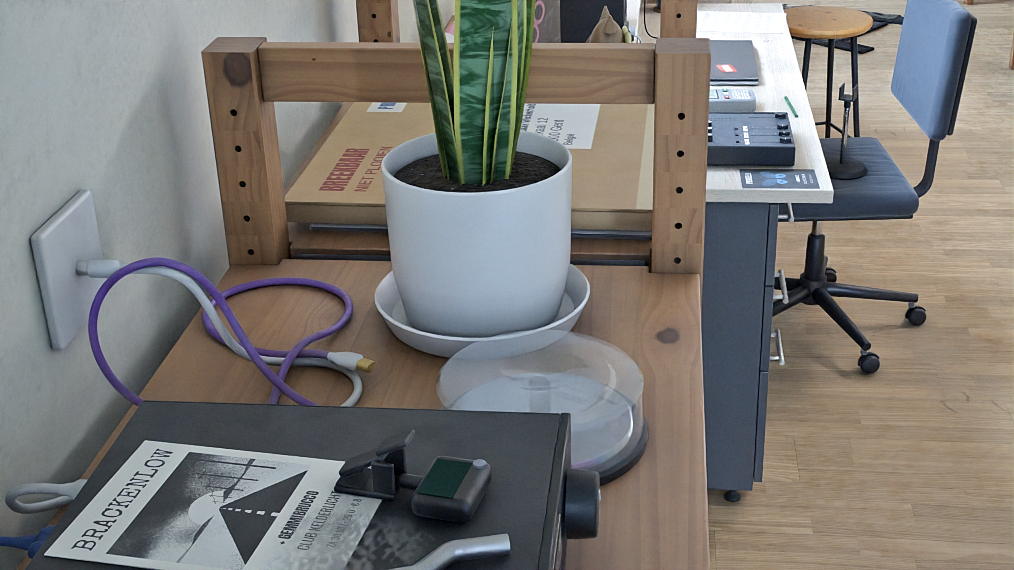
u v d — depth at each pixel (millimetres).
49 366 888
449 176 989
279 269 1135
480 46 920
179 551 661
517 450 736
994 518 2894
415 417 770
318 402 935
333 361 963
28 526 864
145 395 951
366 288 1097
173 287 1107
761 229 2665
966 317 3726
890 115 5266
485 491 695
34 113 859
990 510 2920
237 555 657
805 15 4342
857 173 3406
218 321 920
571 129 1338
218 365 987
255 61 1076
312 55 1077
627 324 1027
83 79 930
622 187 1195
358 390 937
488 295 964
